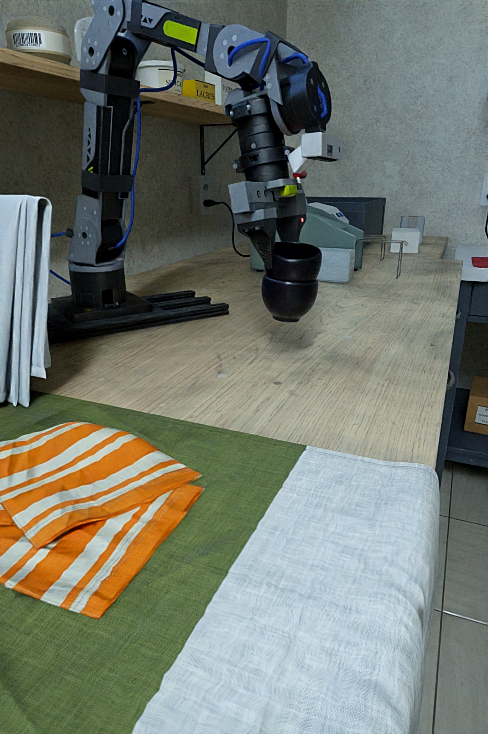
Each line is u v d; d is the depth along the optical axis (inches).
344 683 10.58
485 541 66.16
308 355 30.08
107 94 29.16
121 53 28.54
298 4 83.96
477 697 46.48
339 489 17.26
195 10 59.38
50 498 16.01
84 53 28.52
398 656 11.15
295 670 10.98
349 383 26.06
